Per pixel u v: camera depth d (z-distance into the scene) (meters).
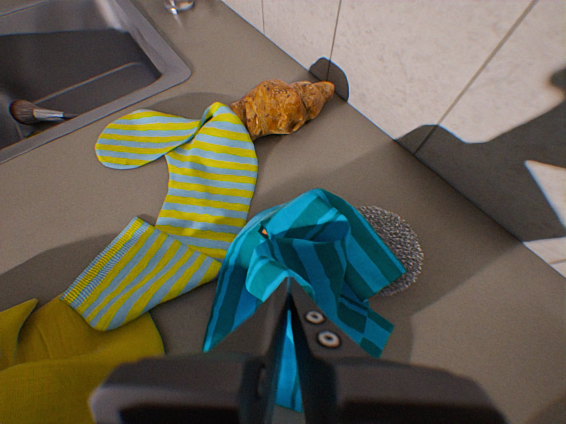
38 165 0.267
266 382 0.068
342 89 0.290
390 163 0.254
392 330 0.184
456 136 0.208
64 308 0.195
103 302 0.191
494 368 0.172
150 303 0.182
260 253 0.149
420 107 0.220
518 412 0.160
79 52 0.511
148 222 0.231
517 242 0.212
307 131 0.277
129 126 0.286
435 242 0.214
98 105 0.520
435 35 0.180
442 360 0.175
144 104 0.306
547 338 0.179
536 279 0.197
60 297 0.197
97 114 0.297
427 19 0.178
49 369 0.152
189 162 0.250
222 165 0.254
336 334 0.072
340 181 0.245
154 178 0.254
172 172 0.254
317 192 0.169
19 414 0.139
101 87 0.546
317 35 0.277
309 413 0.072
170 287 0.186
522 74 0.152
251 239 0.178
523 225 0.202
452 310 0.189
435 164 0.240
